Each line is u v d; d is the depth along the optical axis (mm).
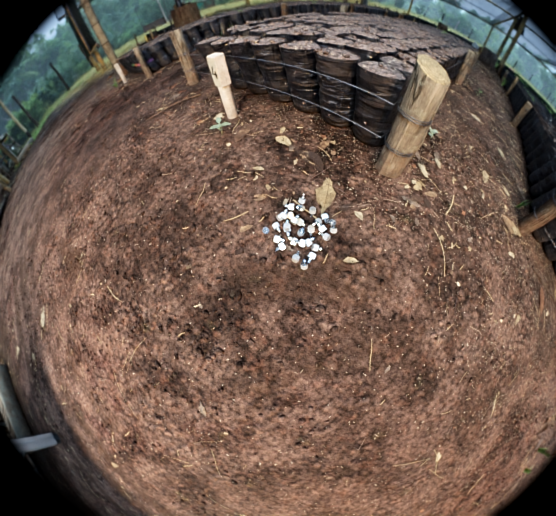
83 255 342
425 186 349
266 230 316
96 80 1344
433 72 147
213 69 300
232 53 332
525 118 417
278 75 357
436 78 149
